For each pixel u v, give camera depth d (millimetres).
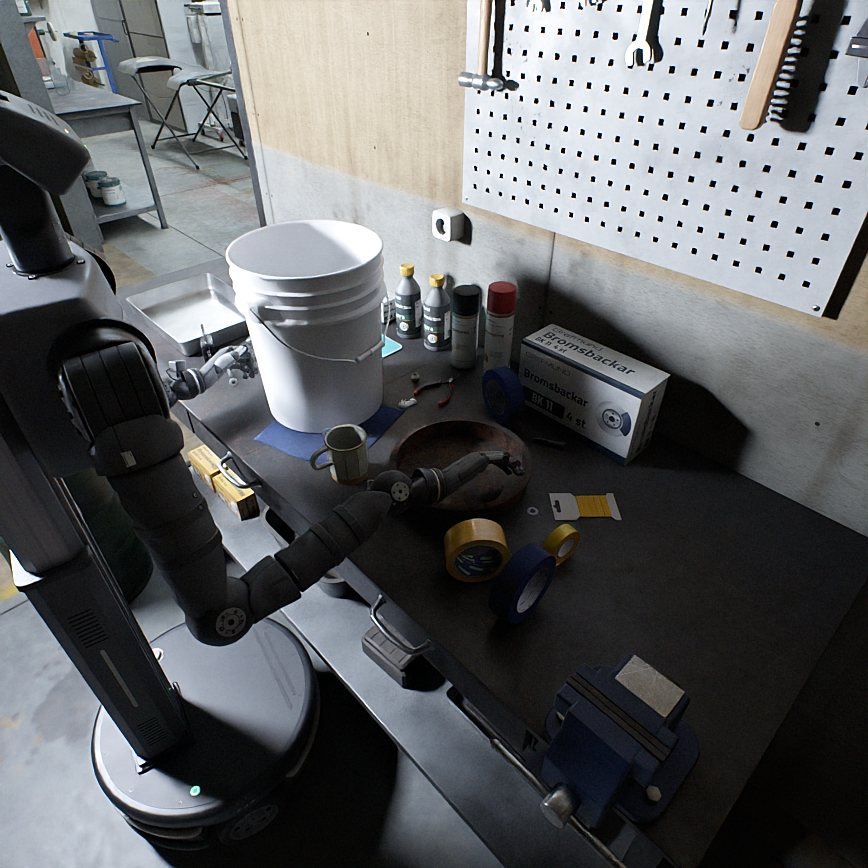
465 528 948
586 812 679
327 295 1093
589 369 1178
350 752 1642
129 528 1970
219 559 792
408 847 1467
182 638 1624
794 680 855
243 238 1210
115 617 1109
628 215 1118
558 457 1238
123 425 697
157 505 734
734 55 887
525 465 1147
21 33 3590
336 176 1744
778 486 1154
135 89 7950
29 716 1720
